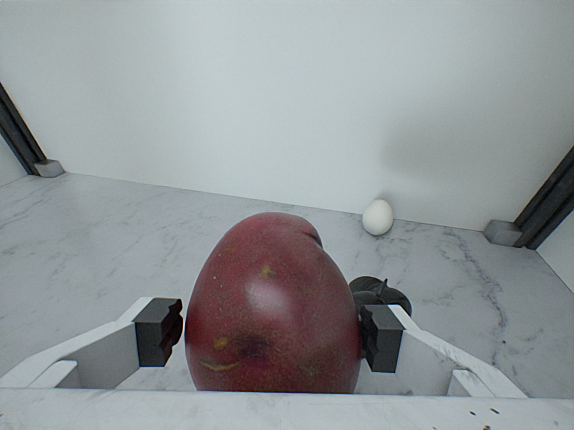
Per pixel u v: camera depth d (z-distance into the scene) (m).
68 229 0.358
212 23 0.294
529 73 0.260
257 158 0.389
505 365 0.225
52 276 0.290
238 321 0.075
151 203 0.418
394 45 0.270
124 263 0.310
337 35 0.275
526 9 0.234
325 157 0.364
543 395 0.207
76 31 0.332
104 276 0.293
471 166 0.328
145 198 0.430
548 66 0.254
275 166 0.391
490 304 0.277
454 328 0.253
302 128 0.346
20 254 0.317
